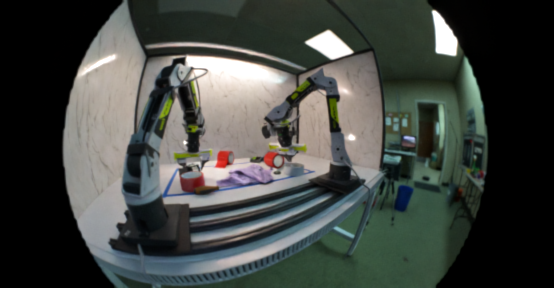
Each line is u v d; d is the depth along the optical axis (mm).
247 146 1100
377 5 493
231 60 916
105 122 224
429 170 2433
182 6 610
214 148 953
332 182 456
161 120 214
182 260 134
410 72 1585
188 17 870
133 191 131
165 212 193
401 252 535
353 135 861
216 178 586
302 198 381
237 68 958
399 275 310
